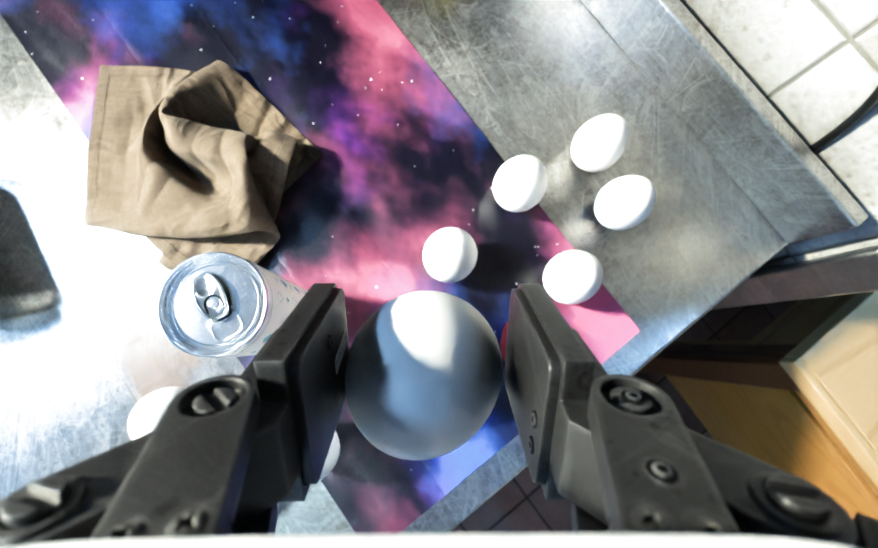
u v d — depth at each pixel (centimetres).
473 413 9.1
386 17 37.7
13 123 33.8
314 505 30.9
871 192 32.0
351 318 33.2
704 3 33.7
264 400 7.0
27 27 35.1
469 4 38.7
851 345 53.0
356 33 37.2
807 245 39.1
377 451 31.7
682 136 38.1
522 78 37.8
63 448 30.3
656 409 6.3
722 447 6.0
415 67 37.1
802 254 40.3
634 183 30.9
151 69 35.1
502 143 36.6
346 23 37.3
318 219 34.1
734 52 34.1
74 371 31.2
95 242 32.8
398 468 31.6
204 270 20.1
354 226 34.3
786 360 53.5
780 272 41.8
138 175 32.0
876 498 64.4
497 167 36.1
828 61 29.4
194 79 33.2
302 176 34.7
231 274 20.2
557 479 7.2
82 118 34.2
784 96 33.0
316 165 35.0
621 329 34.6
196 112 33.5
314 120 35.4
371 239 34.3
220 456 5.1
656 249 36.1
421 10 38.2
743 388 75.5
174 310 19.7
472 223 35.1
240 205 30.1
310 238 33.9
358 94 36.3
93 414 30.8
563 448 6.8
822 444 66.7
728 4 32.3
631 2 35.3
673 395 125.2
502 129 36.9
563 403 7.0
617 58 38.9
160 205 30.7
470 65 37.7
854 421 51.4
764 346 63.6
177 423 5.6
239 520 6.4
